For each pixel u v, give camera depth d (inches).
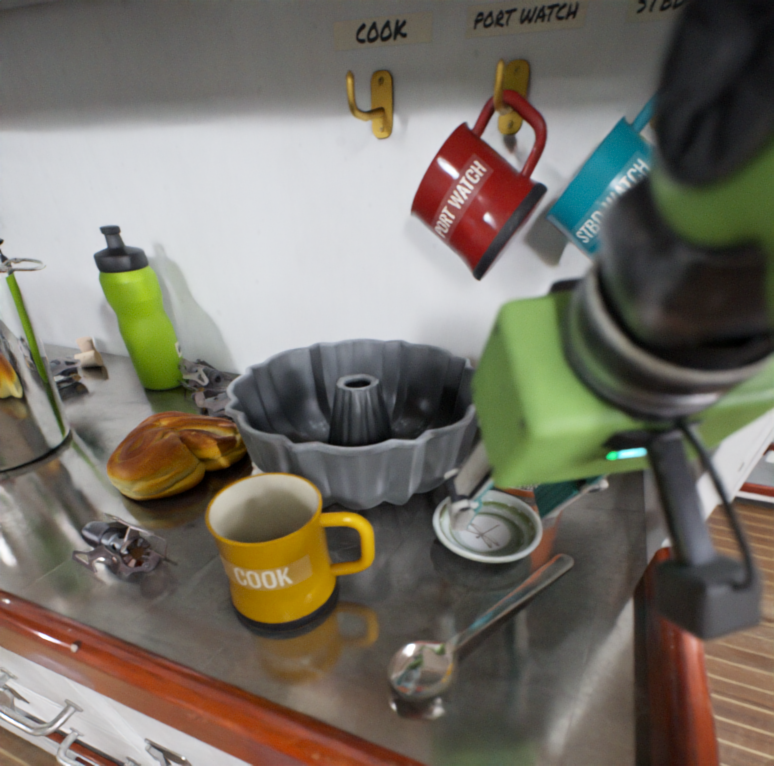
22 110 22.39
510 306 6.53
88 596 14.83
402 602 14.27
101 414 24.49
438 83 15.89
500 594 14.40
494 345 6.99
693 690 10.40
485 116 14.57
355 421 17.67
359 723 11.42
